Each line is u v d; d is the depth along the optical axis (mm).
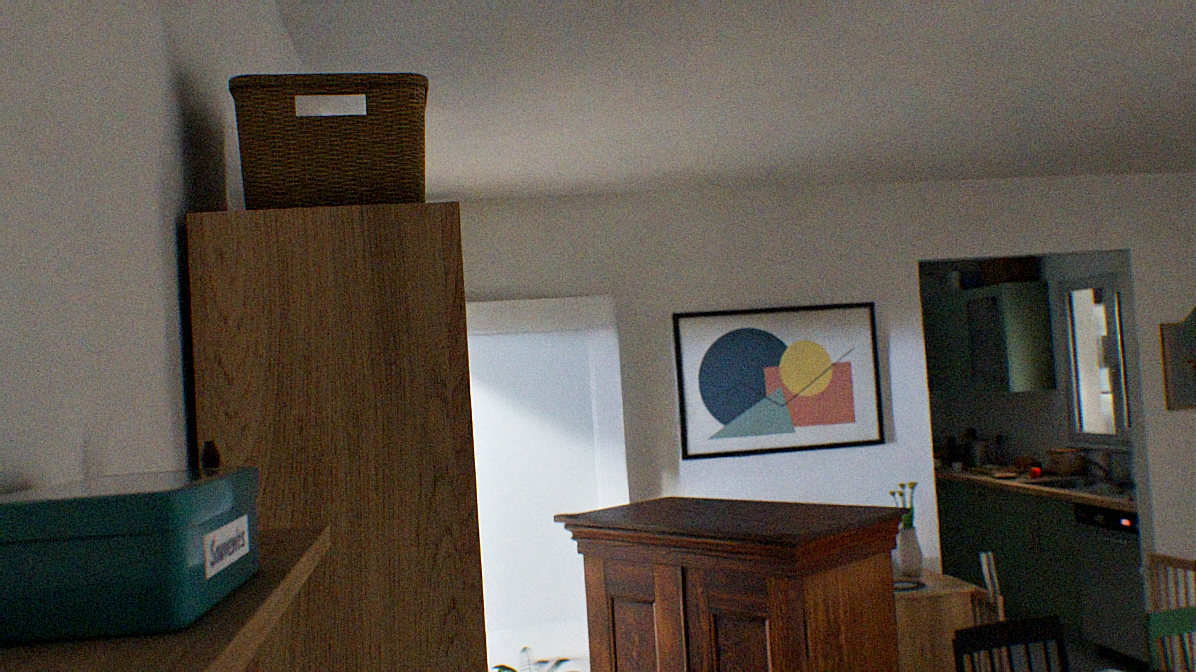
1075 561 5730
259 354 1141
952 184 4622
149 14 1074
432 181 3896
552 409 4190
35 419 709
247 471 678
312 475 1142
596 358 4216
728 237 4459
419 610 1151
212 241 1139
